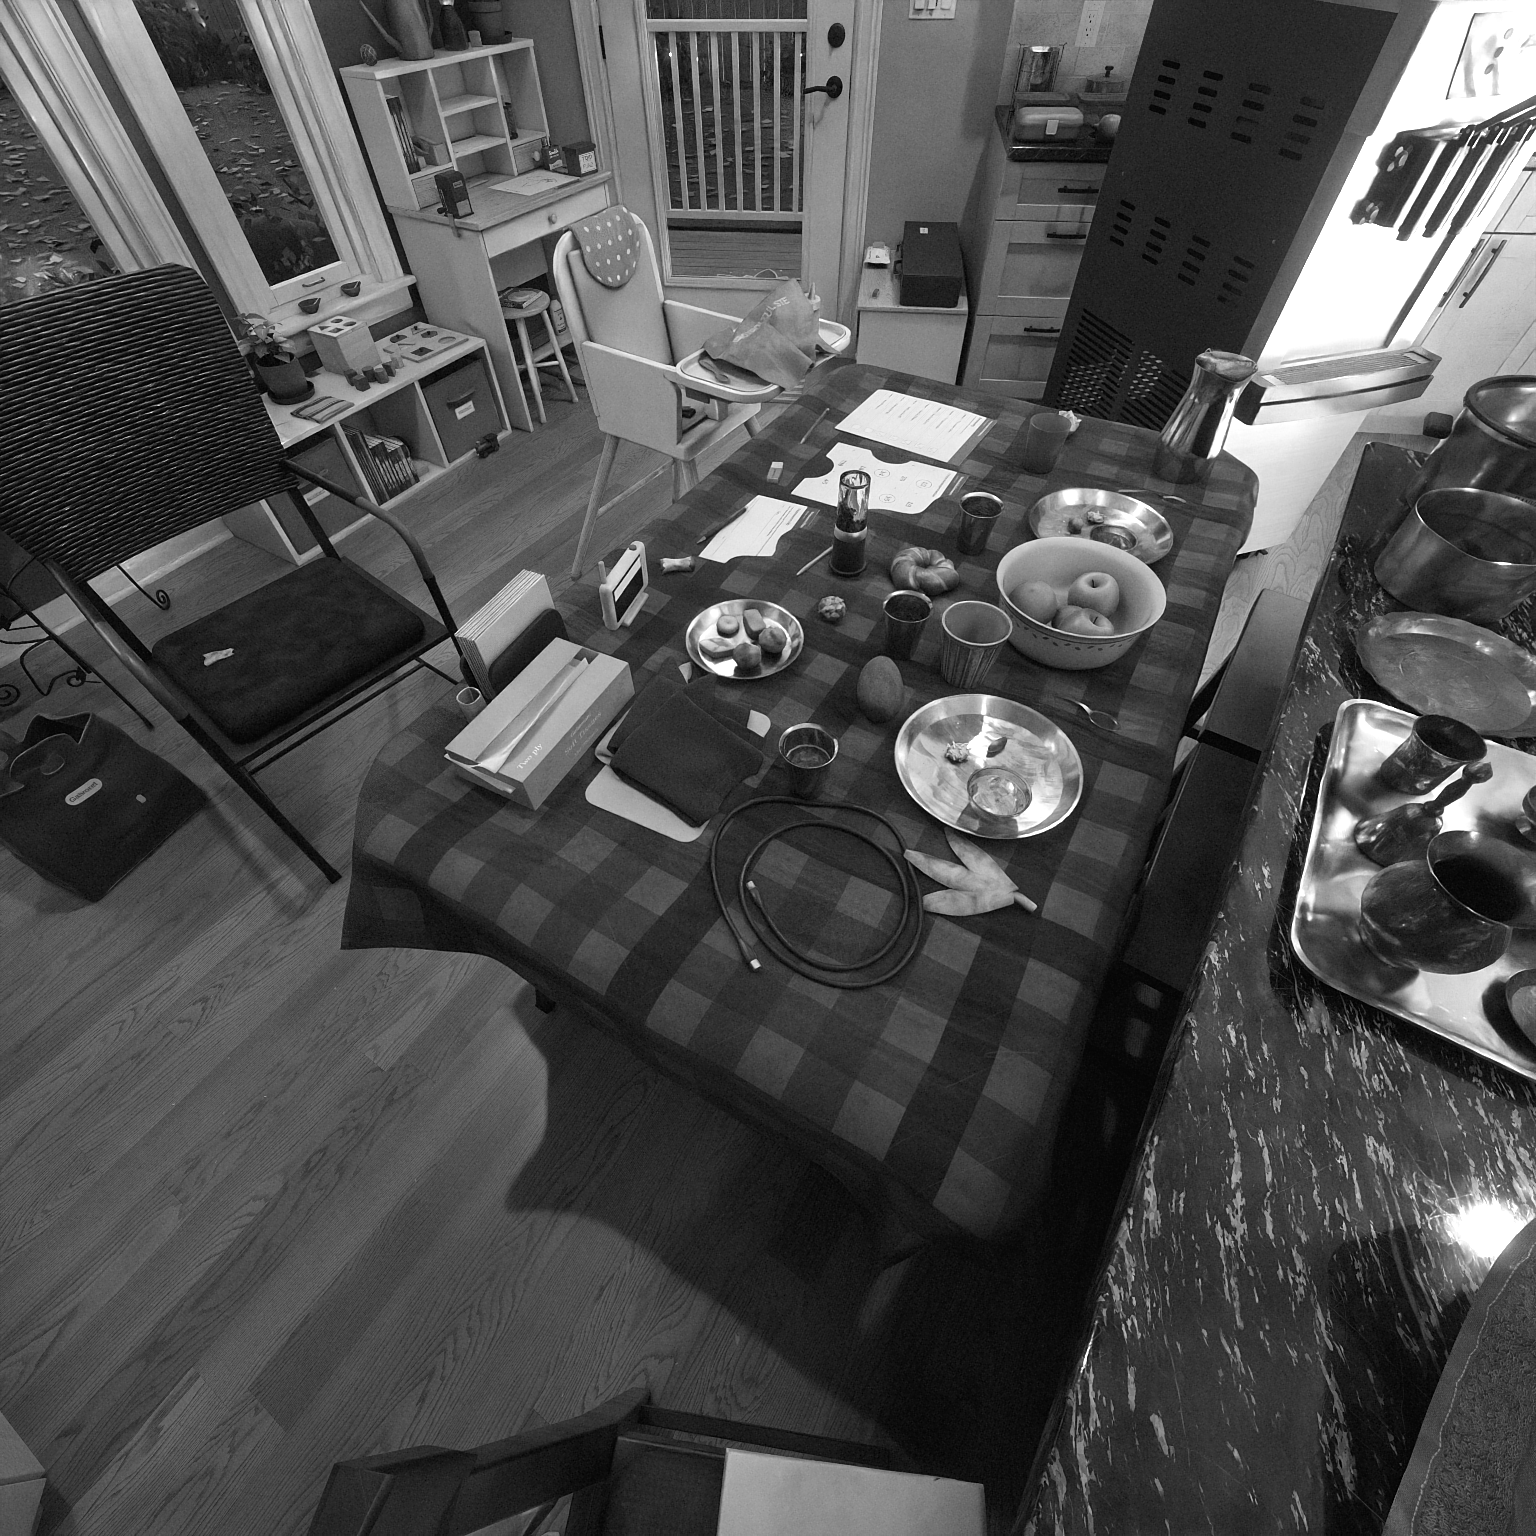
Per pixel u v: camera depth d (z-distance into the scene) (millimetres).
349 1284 1233
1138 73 1893
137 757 1695
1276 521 2238
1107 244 2121
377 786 940
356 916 951
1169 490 1369
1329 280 1687
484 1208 1300
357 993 1551
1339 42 1435
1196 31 1715
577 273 1784
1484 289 2497
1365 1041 576
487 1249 1262
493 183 2783
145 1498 1074
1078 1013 750
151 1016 1526
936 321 2744
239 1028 1508
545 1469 529
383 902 927
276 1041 1490
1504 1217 501
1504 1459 388
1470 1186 513
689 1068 767
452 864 864
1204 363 1294
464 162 2804
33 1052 1482
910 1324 1190
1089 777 947
